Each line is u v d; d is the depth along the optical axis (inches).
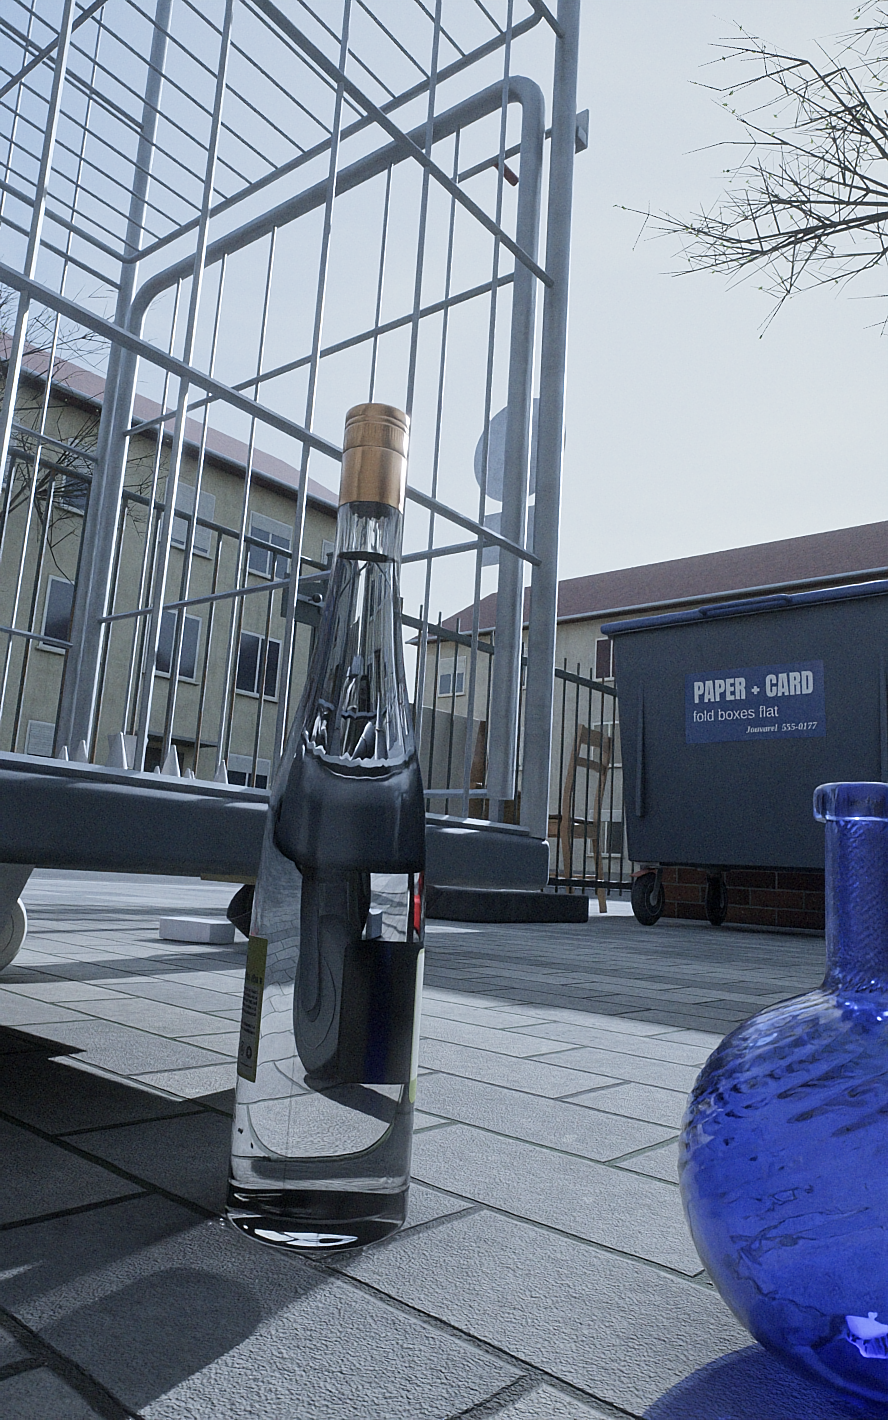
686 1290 13.43
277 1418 9.71
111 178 44.57
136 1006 35.38
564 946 83.64
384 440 16.98
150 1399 9.91
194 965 50.19
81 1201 15.34
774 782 129.13
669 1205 16.99
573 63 33.79
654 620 143.60
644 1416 10.18
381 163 39.45
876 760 120.25
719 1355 11.62
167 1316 11.70
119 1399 9.87
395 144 38.73
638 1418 10.14
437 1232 15.02
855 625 123.91
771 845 128.45
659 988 53.59
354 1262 13.67
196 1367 10.58
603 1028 37.46
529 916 124.63
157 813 18.13
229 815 19.48
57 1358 10.59
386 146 39.07
